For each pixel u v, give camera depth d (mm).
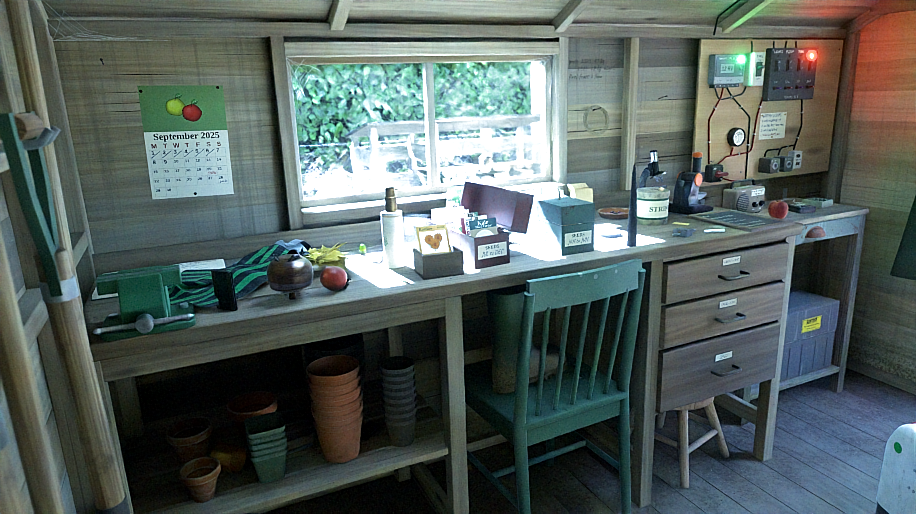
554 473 2131
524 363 1514
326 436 1527
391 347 1988
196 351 1268
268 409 1625
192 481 1381
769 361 2027
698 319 1843
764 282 1935
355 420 1543
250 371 1901
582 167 2252
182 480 1388
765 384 2101
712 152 2435
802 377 2497
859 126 2661
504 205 1715
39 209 708
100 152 1607
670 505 1948
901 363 2639
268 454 1464
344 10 1665
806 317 2438
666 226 1963
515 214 1587
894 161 2552
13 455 891
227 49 1678
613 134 2278
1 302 570
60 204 935
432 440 1645
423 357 2147
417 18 1857
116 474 833
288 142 1762
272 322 1299
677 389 1871
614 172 2317
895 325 2640
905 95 2481
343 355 1597
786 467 2118
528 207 1601
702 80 2334
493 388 1760
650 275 1746
